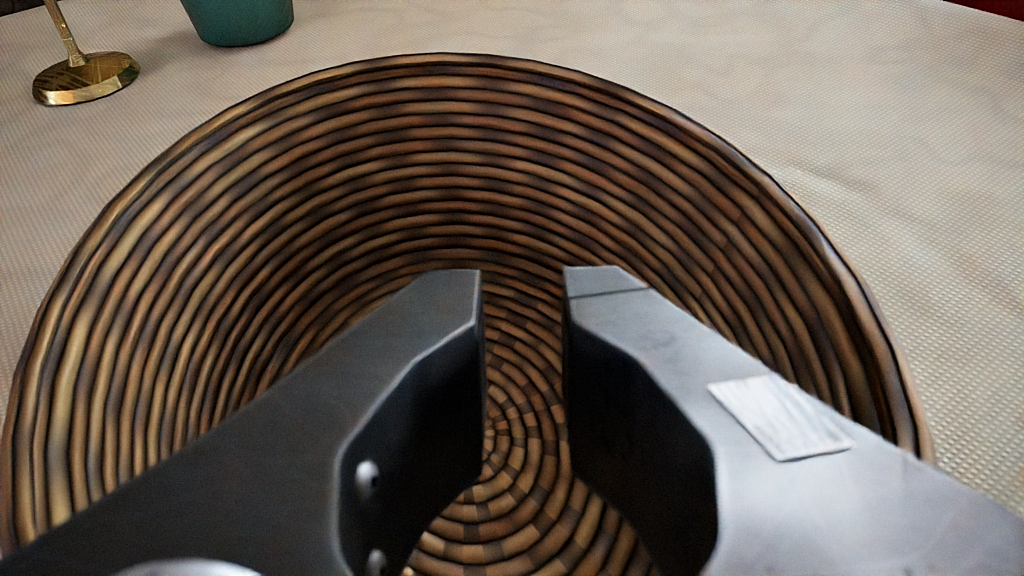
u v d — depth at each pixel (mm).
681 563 85
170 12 517
